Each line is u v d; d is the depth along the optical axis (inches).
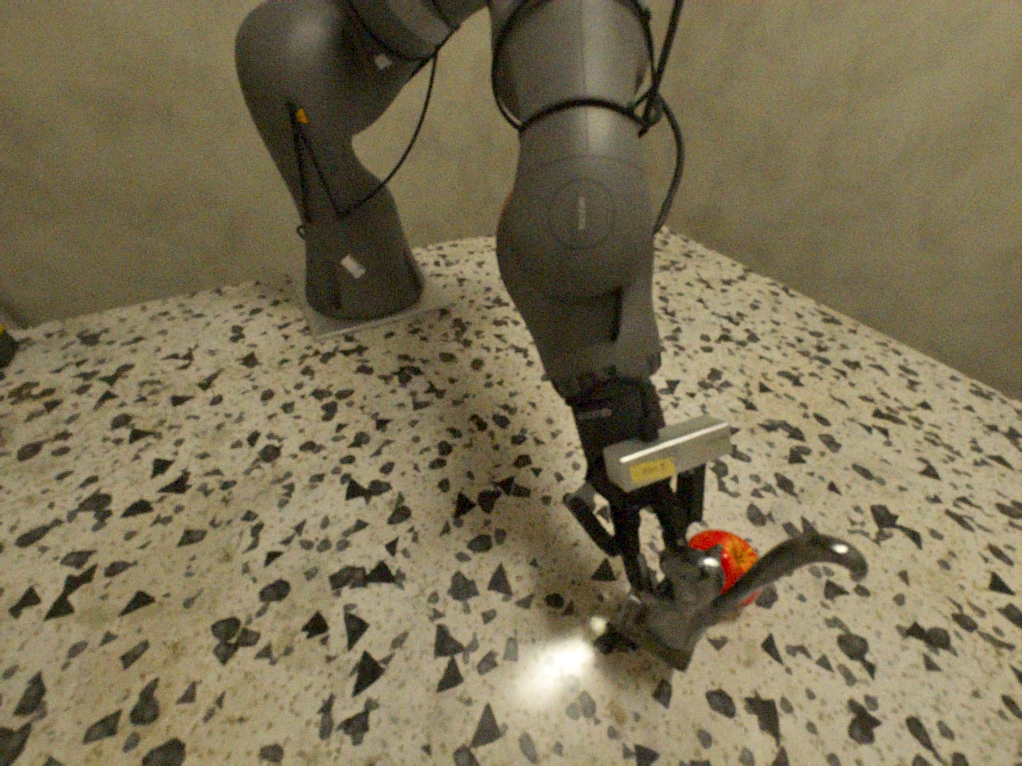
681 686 14.53
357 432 22.30
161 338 27.39
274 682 14.04
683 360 28.43
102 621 15.13
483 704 13.88
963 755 13.52
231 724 13.19
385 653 14.83
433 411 23.72
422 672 14.46
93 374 24.58
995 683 15.08
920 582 17.72
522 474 20.82
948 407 26.19
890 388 27.30
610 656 15.11
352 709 13.62
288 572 16.73
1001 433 24.69
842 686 14.77
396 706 13.73
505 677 14.47
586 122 9.87
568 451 22.05
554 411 24.20
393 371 26.10
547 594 16.60
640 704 14.10
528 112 10.58
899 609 16.85
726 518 19.54
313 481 19.92
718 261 40.45
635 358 11.77
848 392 26.79
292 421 22.64
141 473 19.78
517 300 12.72
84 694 13.56
